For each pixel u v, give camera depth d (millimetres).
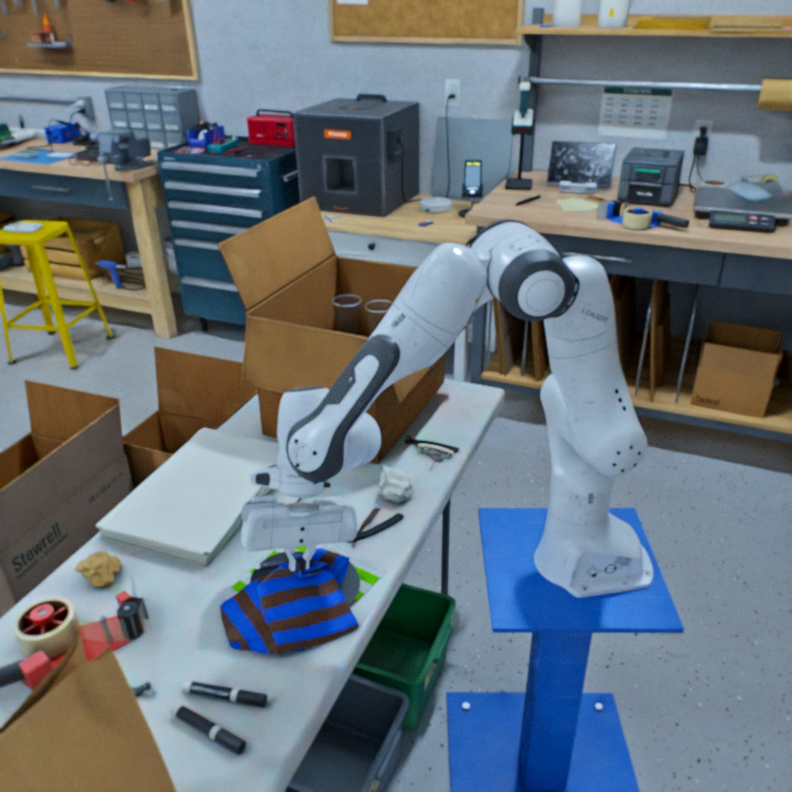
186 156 3443
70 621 1202
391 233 3059
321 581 1295
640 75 2985
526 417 3215
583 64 3046
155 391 3464
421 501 1540
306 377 1568
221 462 1613
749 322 3284
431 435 1757
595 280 1094
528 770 1710
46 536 1672
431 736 1888
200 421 2444
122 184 3550
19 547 1602
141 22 3704
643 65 2964
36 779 719
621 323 2895
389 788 1770
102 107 4071
